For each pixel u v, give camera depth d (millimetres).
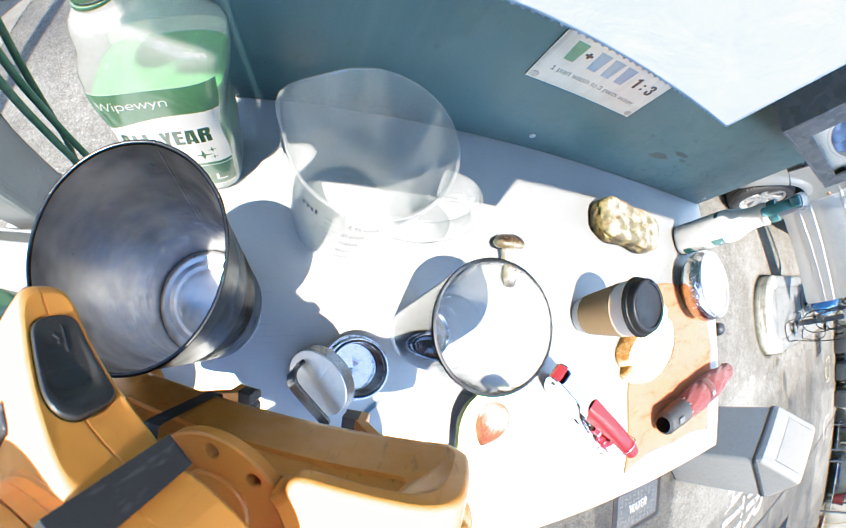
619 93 335
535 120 403
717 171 480
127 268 203
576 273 454
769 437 1141
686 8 67
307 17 249
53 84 932
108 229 163
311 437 153
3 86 280
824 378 3543
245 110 343
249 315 237
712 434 520
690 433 493
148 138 204
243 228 321
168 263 272
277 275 325
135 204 172
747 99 96
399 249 374
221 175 289
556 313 429
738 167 457
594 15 77
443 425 351
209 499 70
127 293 206
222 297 138
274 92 341
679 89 100
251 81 319
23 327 54
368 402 330
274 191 339
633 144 436
